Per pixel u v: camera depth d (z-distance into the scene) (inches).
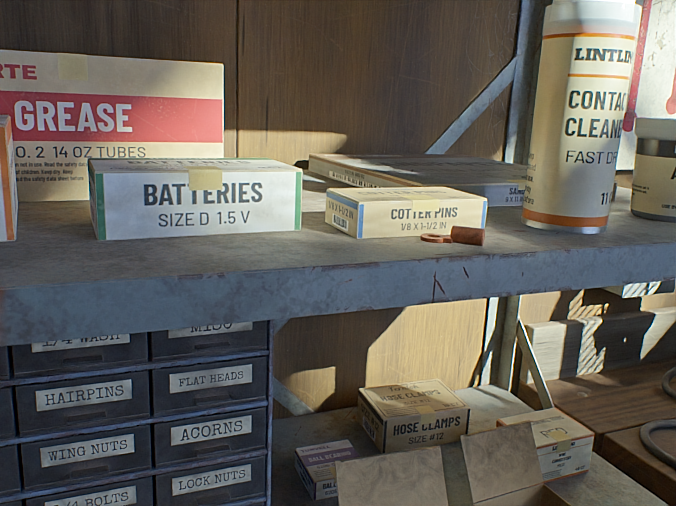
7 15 25.64
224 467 21.05
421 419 32.22
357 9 31.24
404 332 37.13
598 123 17.82
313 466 28.84
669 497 31.13
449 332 38.42
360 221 16.41
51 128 19.53
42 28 26.23
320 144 32.22
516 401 38.26
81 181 20.28
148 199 15.33
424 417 32.25
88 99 19.79
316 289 13.88
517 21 34.92
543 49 18.54
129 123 20.49
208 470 20.84
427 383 35.74
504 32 31.95
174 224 15.74
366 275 14.29
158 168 15.61
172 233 15.78
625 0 17.29
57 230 16.03
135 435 19.55
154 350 19.12
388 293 14.63
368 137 33.16
